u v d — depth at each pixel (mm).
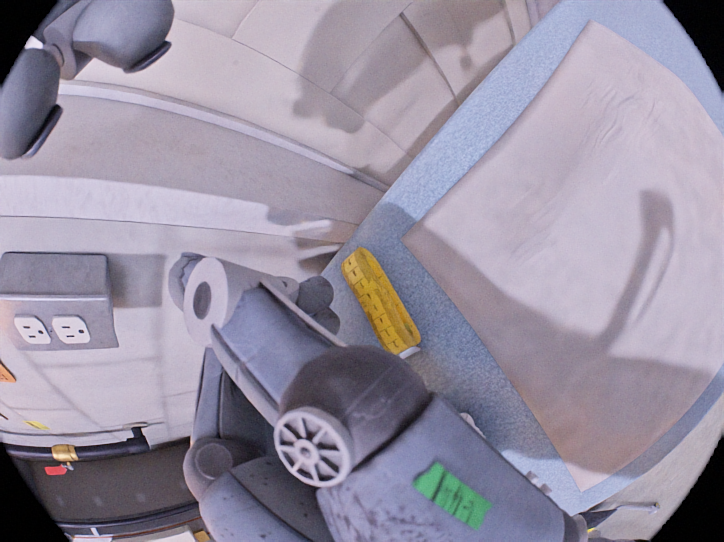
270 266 242
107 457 418
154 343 207
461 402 148
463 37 326
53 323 58
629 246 82
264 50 211
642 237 75
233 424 56
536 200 116
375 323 168
